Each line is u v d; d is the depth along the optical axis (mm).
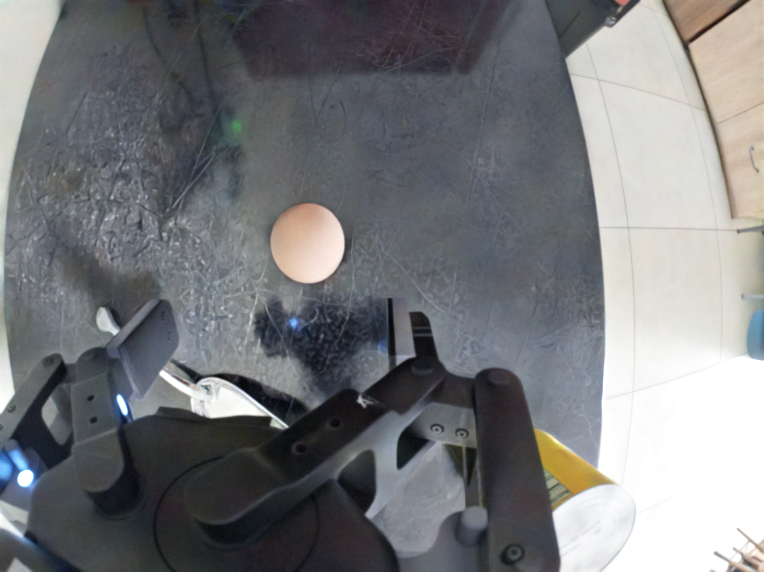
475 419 81
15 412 64
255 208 244
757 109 899
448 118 256
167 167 239
